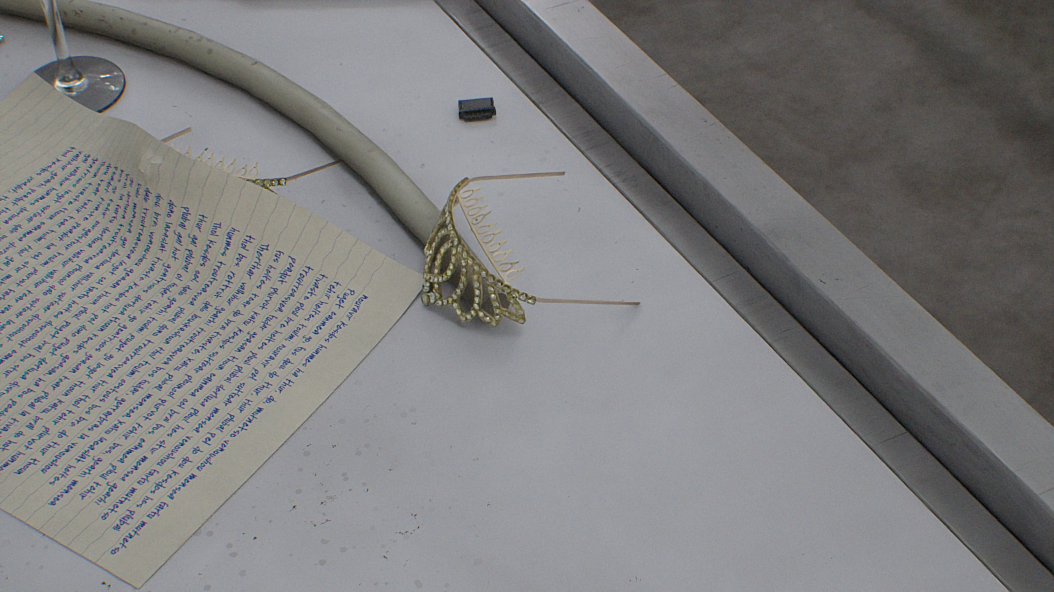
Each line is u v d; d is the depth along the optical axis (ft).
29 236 2.850
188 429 2.537
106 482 2.469
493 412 2.545
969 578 2.309
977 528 2.369
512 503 2.422
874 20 7.176
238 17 3.278
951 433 2.408
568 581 2.324
